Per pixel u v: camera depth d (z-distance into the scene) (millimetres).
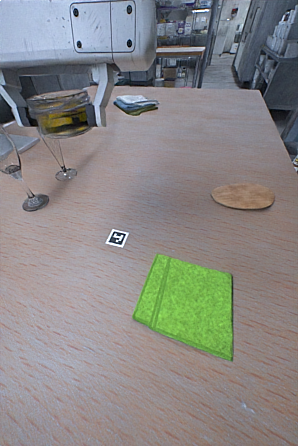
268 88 2635
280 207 396
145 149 609
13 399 205
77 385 211
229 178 477
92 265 317
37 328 253
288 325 243
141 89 1199
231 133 668
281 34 2702
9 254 341
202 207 406
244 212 390
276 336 235
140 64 142
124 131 723
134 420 190
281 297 268
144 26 120
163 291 272
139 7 116
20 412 198
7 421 193
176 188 457
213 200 420
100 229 374
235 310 258
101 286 291
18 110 171
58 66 164
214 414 191
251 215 383
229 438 179
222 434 181
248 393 200
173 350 230
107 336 243
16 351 236
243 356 223
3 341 244
